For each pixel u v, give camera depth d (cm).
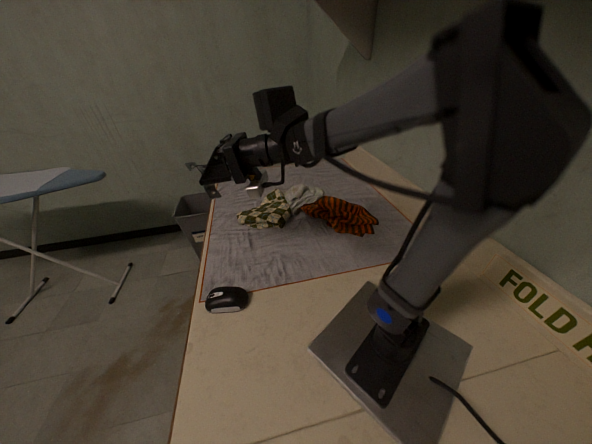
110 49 135.6
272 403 35.7
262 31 145.7
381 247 63.0
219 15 137.0
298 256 61.6
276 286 53.8
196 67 149.3
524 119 13.0
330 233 68.9
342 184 94.6
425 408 33.2
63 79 138.9
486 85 13.4
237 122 174.5
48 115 147.6
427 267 24.1
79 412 107.4
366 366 37.1
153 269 180.3
